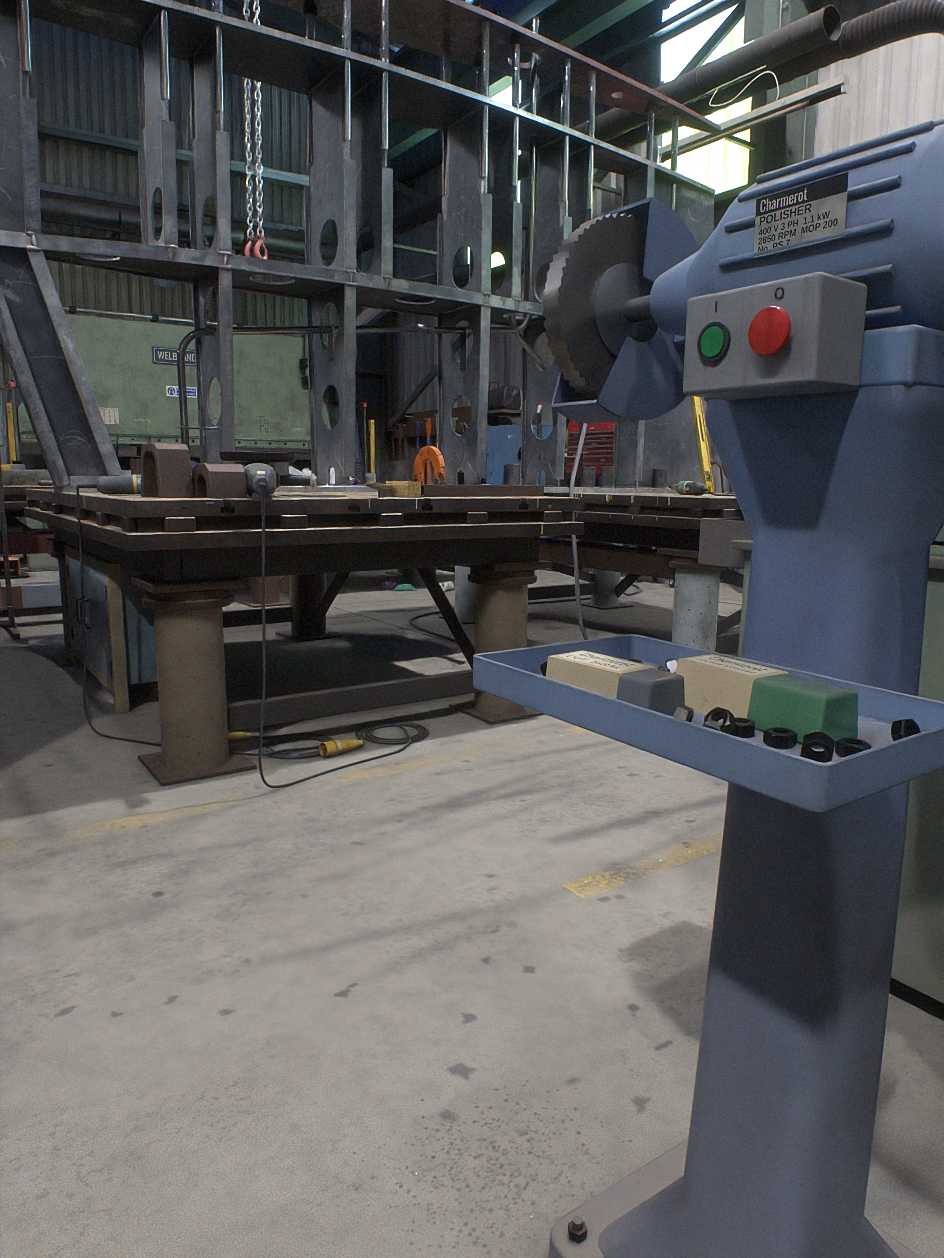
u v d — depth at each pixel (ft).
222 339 10.271
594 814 7.163
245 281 11.132
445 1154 3.490
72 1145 3.481
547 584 22.959
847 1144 2.491
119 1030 4.244
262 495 7.076
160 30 9.307
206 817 6.980
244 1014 4.404
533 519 9.469
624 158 13.717
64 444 9.920
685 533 11.808
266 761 8.389
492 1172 3.398
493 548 9.523
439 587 11.250
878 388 1.934
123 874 5.943
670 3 24.010
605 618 17.407
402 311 12.840
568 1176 3.381
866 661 2.167
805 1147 2.402
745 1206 2.562
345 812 7.138
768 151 19.743
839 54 17.110
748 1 18.639
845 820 2.238
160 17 9.279
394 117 12.248
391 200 11.108
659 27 23.635
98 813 7.015
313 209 11.671
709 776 8.117
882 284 1.926
